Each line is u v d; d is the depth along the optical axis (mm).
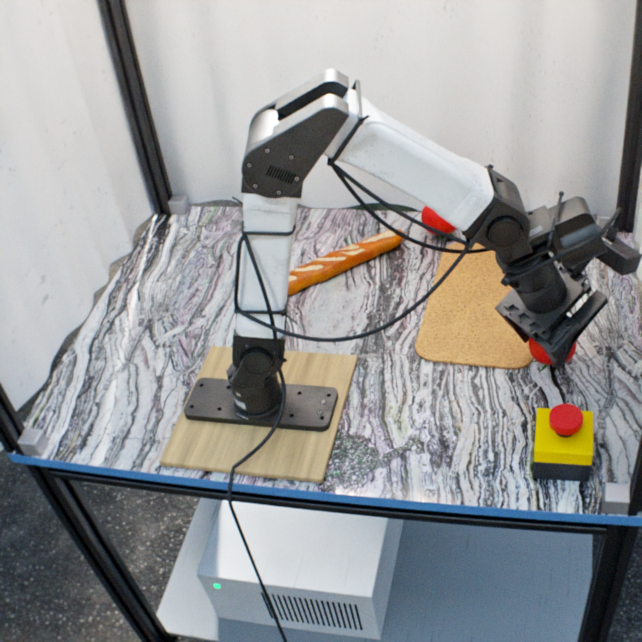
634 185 1253
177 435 1018
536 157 1298
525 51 1163
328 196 1387
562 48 1152
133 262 1317
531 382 1077
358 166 796
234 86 1267
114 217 1283
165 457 992
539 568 1534
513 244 864
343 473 978
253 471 972
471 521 976
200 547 1593
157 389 1094
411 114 1269
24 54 983
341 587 1339
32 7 998
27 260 1067
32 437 998
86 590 1774
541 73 1193
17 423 994
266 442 1005
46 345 1129
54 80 1082
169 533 1894
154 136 1325
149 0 1175
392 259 1287
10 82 967
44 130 1062
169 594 1512
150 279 1280
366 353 1131
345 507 993
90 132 1176
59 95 1101
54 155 1094
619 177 1277
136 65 1231
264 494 997
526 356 1108
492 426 1024
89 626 1704
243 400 1001
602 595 1064
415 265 1273
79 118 1148
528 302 966
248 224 829
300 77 1240
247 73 1253
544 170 1308
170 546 1866
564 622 1445
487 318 1168
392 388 1079
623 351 1113
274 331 898
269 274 878
